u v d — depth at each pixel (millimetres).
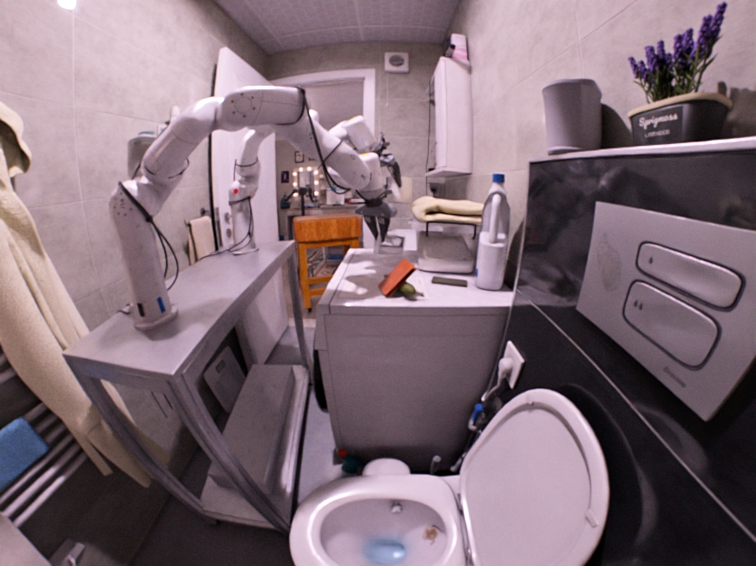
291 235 5806
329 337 670
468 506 435
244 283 653
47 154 266
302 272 2252
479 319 643
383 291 682
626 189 210
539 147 550
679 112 116
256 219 1534
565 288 366
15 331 189
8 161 174
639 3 131
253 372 1211
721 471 67
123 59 383
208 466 823
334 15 989
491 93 778
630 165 194
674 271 143
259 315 1616
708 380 95
